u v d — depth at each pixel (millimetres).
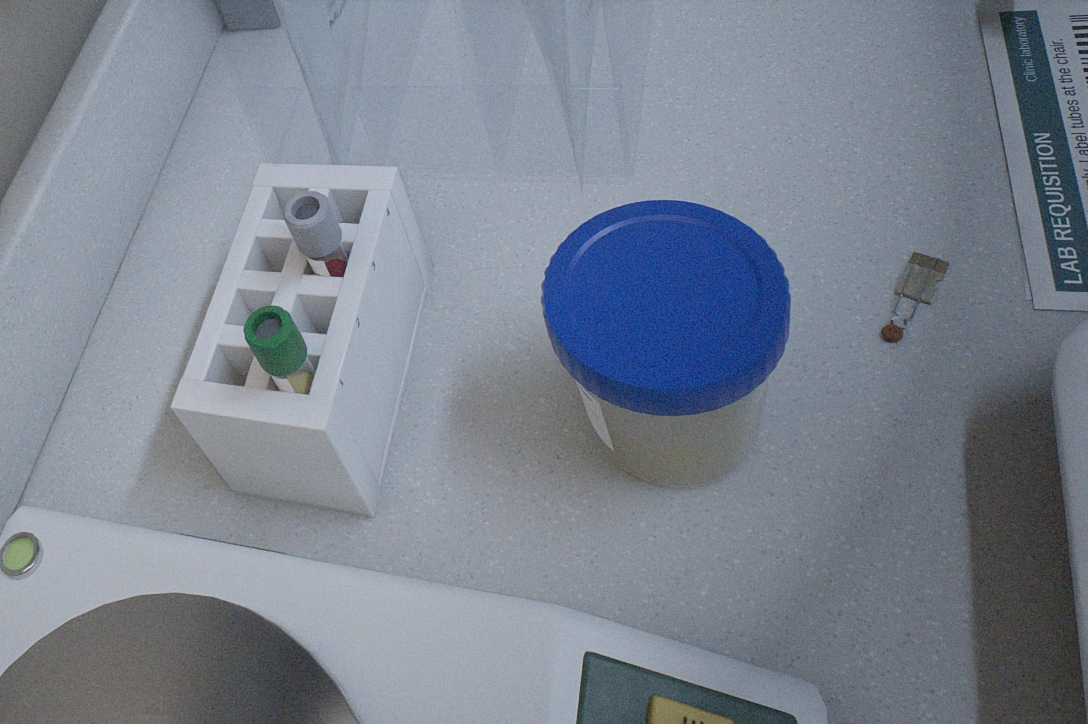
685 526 335
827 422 339
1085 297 335
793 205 392
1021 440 316
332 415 336
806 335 360
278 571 319
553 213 427
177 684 296
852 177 391
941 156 384
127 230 493
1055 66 390
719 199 405
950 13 422
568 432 368
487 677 281
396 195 388
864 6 439
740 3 463
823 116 412
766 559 320
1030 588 291
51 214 442
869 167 391
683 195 412
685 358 295
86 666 308
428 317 417
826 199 389
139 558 338
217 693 290
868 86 414
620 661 277
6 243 423
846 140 402
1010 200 364
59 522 357
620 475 352
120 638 310
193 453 414
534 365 388
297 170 404
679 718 266
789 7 452
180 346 449
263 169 411
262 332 333
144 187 506
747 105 428
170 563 333
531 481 361
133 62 496
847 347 352
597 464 357
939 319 347
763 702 272
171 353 449
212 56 564
